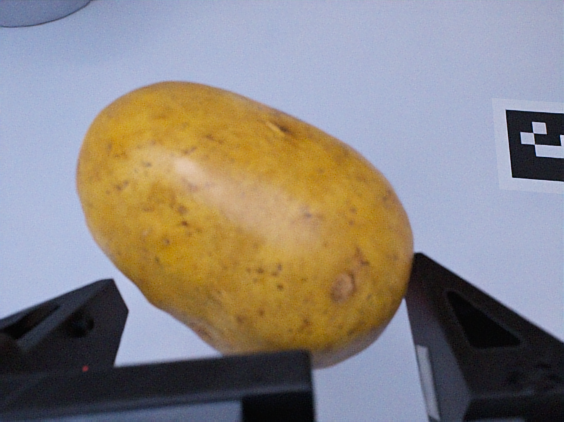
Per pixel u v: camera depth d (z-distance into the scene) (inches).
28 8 15.92
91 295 4.27
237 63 16.19
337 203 3.63
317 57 16.29
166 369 2.67
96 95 15.67
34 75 15.96
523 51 16.39
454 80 15.93
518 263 13.54
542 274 13.42
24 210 14.12
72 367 3.79
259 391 2.51
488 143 15.02
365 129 15.21
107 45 16.46
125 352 12.59
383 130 15.20
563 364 3.54
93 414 2.55
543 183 14.49
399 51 16.39
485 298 4.17
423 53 16.36
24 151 14.87
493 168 14.69
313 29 16.75
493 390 3.40
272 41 16.55
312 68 16.12
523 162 14.75
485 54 16.34
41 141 15.01
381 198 3.94
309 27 16.79
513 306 13.08
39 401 2.56
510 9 17.09
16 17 16.20
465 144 15.01
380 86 15.84
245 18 16.94
